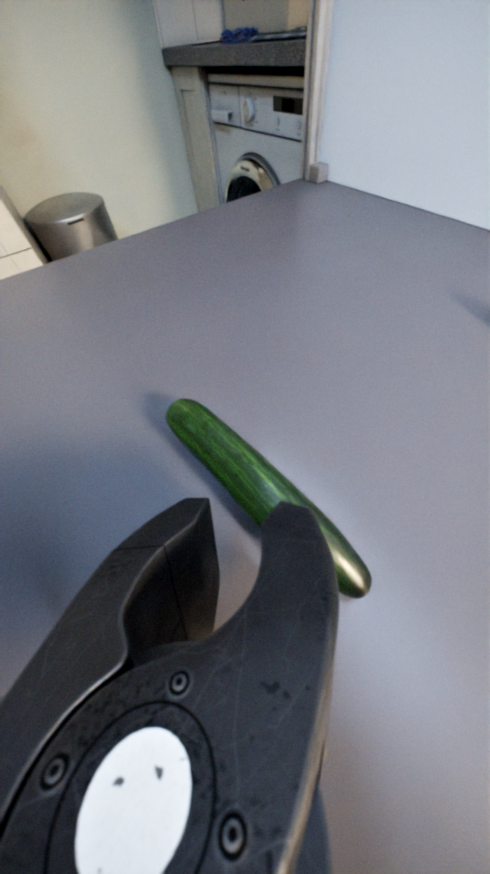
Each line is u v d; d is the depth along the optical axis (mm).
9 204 946
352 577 162
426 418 248
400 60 415
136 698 60
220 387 290
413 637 165
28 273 478
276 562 92
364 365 290
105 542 211
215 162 1241
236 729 55
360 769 138
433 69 391
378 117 473
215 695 60
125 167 1278
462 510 202
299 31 783
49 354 346
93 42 1014
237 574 191
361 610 174
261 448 245
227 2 1077
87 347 348
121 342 347
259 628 72
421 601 174
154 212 1449
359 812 131
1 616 189
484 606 170
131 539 107
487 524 195
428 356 290
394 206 503
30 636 181
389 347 302
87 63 1037
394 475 221
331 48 481
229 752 52
